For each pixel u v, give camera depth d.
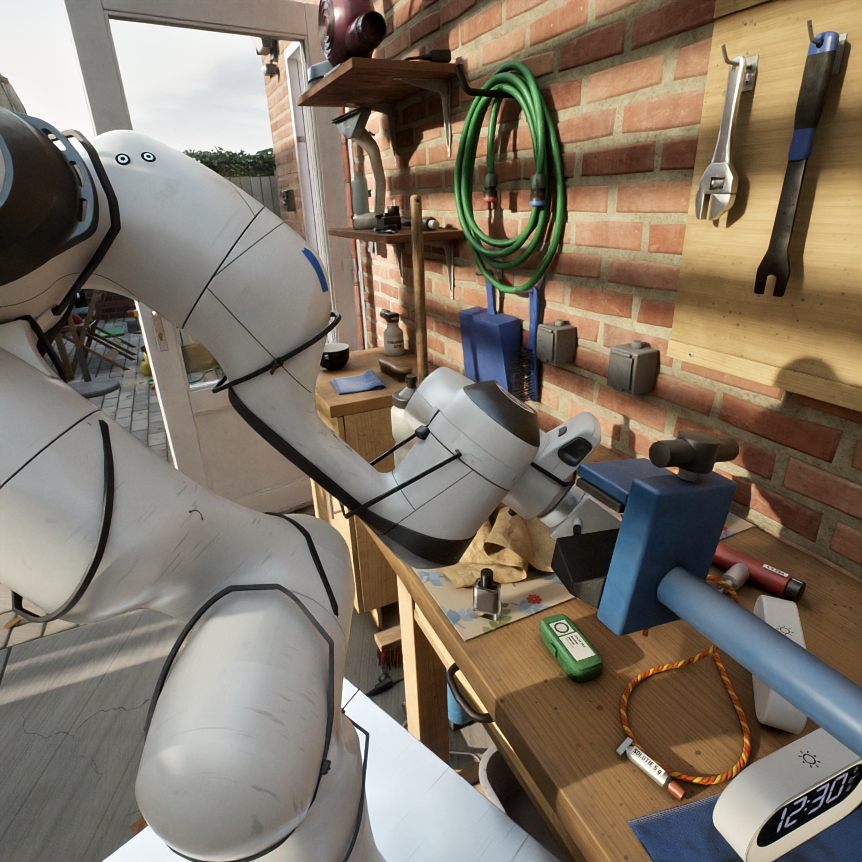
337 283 2.439
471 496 0.463
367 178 2.152
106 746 1.550
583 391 1.214
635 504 0.402
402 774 0.643
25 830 1.348
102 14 1.711
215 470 2.387
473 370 1.558
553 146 1.114
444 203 1.621
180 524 0.333
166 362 2.124
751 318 0.804
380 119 1.919
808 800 0.442
